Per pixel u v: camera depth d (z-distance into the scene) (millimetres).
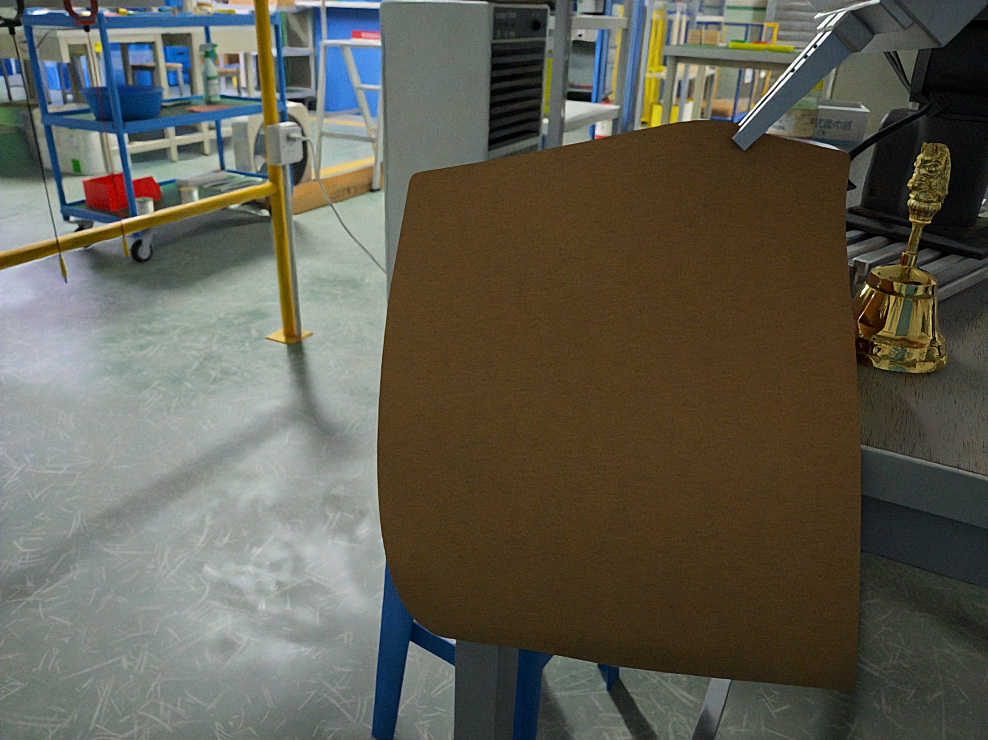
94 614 1227
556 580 430
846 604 367
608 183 438
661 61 5945
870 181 627
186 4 4308
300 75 6912
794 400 375
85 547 1374
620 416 406
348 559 1373
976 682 1156
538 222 449
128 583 1295
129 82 5391
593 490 410
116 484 1554
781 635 389
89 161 4109
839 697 1126
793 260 409
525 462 426
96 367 2032
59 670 1122
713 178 427
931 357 438
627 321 414
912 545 392
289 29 6650
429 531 455
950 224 589
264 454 1676
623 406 406
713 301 405
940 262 536
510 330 438
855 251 555
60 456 1639
